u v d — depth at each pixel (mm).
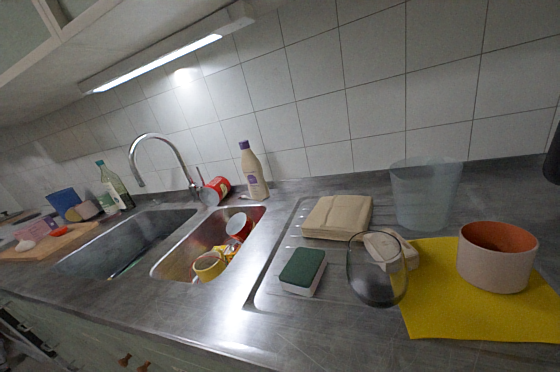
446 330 287
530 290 305
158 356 547
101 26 429
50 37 460
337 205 567
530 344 256
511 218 427
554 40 450
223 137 831
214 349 340
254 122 759
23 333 1149
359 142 675
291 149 762
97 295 535
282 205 721
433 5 483
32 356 1299
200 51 702
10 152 1438
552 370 228
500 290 301
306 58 613
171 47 573
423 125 598
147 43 573
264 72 668
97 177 1243
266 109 723
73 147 1180
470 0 461
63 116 1083
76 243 872
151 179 1093
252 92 711
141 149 1012
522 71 486
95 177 1249
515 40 467
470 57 503
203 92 768
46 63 525
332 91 632
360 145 679
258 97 712
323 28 567
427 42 515
